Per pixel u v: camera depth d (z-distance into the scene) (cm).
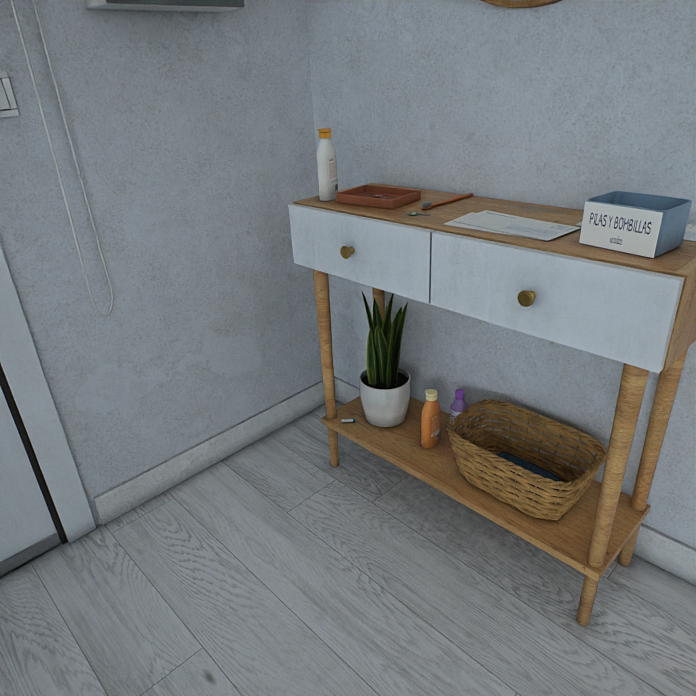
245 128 151.0
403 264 116.1
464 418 141.1
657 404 113.1
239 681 113.1
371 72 144.6
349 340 191.1
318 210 129.9
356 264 126.7
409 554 140.3
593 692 107.6
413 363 171.8
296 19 152.1
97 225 131.3
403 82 138.6
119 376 146.6
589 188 114.8
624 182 109.5
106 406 146.5
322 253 134.2
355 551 142.0
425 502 156.6
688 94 96.9
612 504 104.1
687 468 120.5
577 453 131.2
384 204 125.6
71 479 144.3
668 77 98.2
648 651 114.3
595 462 120.2
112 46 122.3
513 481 122.8
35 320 127.9
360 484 164.8
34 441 134.7
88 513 150.7
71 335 134.6
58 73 116.7
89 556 145.1
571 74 109.6
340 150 162.6
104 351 141.6
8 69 110.5
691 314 87.6
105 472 152.0
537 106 116.6
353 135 156.8
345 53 148.6
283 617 125.9
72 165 123.7
